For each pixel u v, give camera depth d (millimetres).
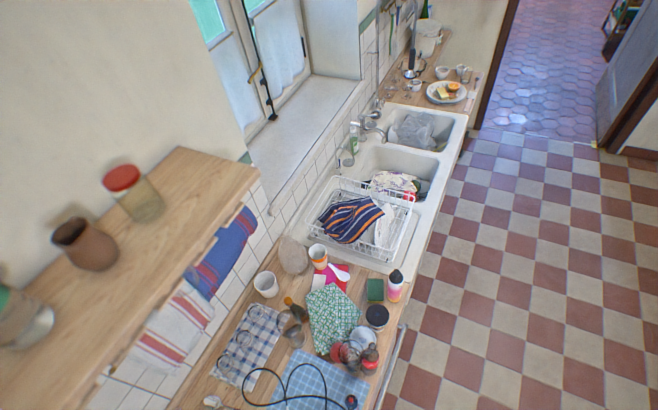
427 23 2368
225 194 727
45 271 646
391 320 1253
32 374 520
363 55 1819
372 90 2116
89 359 525
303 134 1641
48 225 639
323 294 1300
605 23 4117
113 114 693
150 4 700
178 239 661
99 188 709
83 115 642
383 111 2098
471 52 2749
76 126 636
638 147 2732
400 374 1942
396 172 1947
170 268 619
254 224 1093
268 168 1510
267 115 1698
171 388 1101
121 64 680
